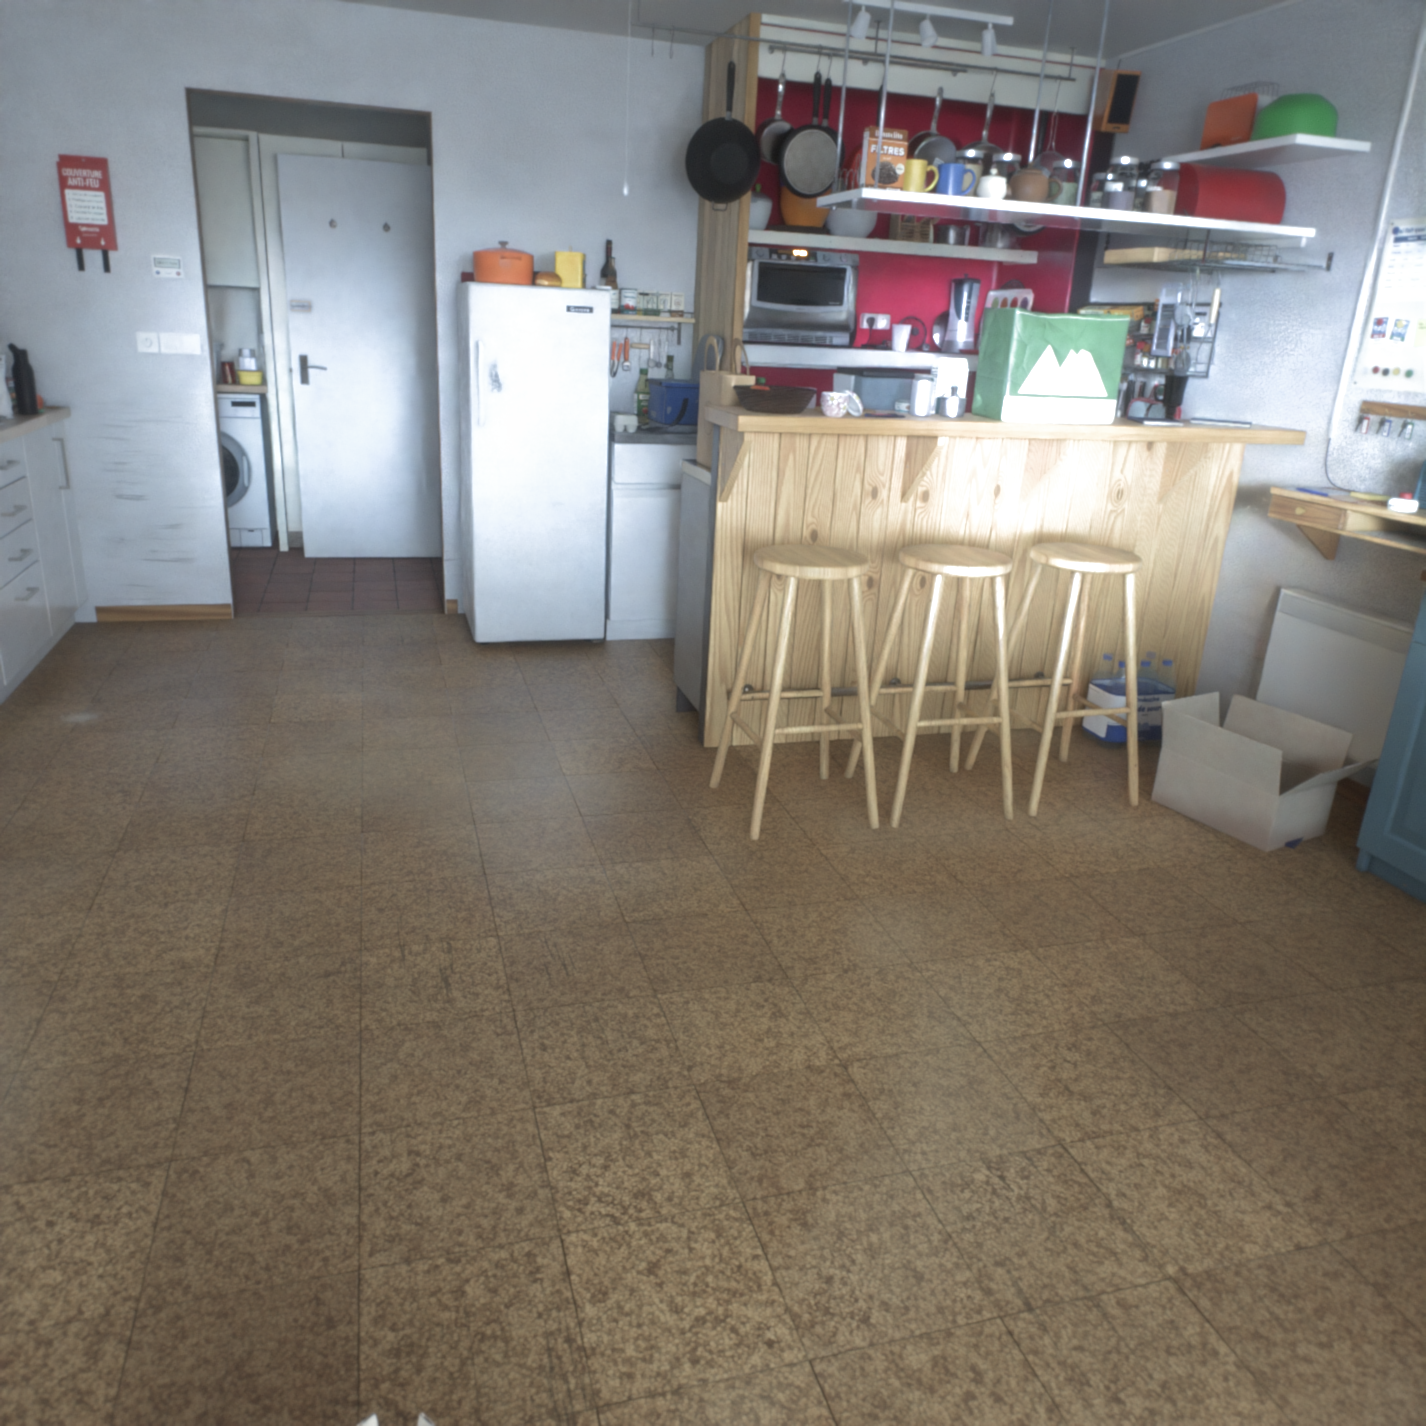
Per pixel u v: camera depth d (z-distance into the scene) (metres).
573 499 4.546
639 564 4.769
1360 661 3.406
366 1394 1.466
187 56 4.216
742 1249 1.726
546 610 4.668
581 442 4.479
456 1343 1.544
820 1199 1.832
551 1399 1.472
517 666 4.478
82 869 2.746
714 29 4.416
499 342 4.268
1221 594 4.082
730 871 2.905
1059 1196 1.865
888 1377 1.528
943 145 4.350
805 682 3.754
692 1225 1.766
